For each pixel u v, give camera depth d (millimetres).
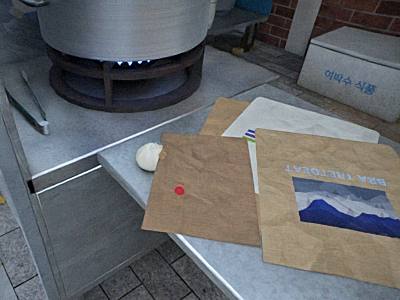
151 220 421
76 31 547
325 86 1730
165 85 718
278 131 570
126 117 616
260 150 528
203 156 518
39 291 896
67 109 636
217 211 430
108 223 664
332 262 372
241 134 566
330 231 404
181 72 770
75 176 538
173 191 455
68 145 546
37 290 898
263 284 355
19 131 576
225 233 404
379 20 1768
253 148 535
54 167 503
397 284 355
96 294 889
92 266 714
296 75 1956
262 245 391
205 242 396
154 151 483
